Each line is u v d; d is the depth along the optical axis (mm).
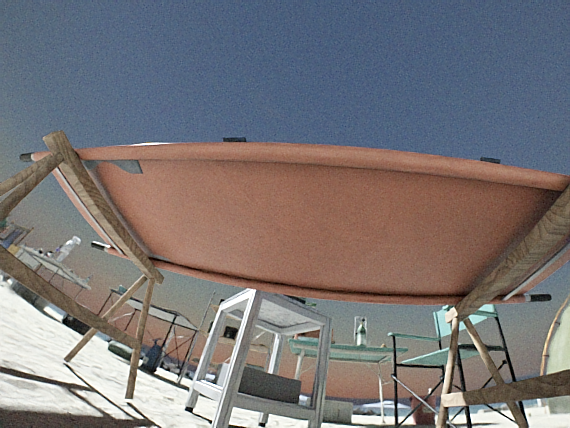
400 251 532
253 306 788
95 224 769
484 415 2013
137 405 478
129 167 506
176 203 557
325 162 377
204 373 823
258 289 758
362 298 700
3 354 295
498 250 472
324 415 1594
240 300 909
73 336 1456
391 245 521
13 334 466
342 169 413
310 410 650
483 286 521
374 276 629
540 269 466
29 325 755
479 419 1551
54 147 410
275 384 714
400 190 416
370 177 413
